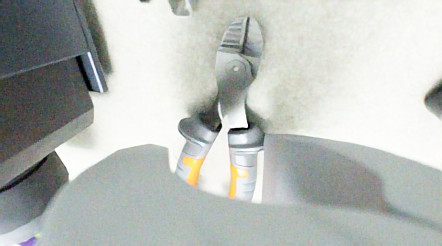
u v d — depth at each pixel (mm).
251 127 129
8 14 74
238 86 113
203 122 130
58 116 111
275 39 105
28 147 99
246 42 104
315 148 71
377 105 116
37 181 134
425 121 116
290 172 84
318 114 128
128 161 61
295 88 120
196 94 138
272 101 129
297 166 80
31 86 94
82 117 128
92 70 121
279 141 88
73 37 101
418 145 127
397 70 103
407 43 95
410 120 118
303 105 126
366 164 51
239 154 134
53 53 93
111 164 60
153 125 166
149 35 118
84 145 206
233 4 99
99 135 190
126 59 132
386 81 107
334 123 130
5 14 74
